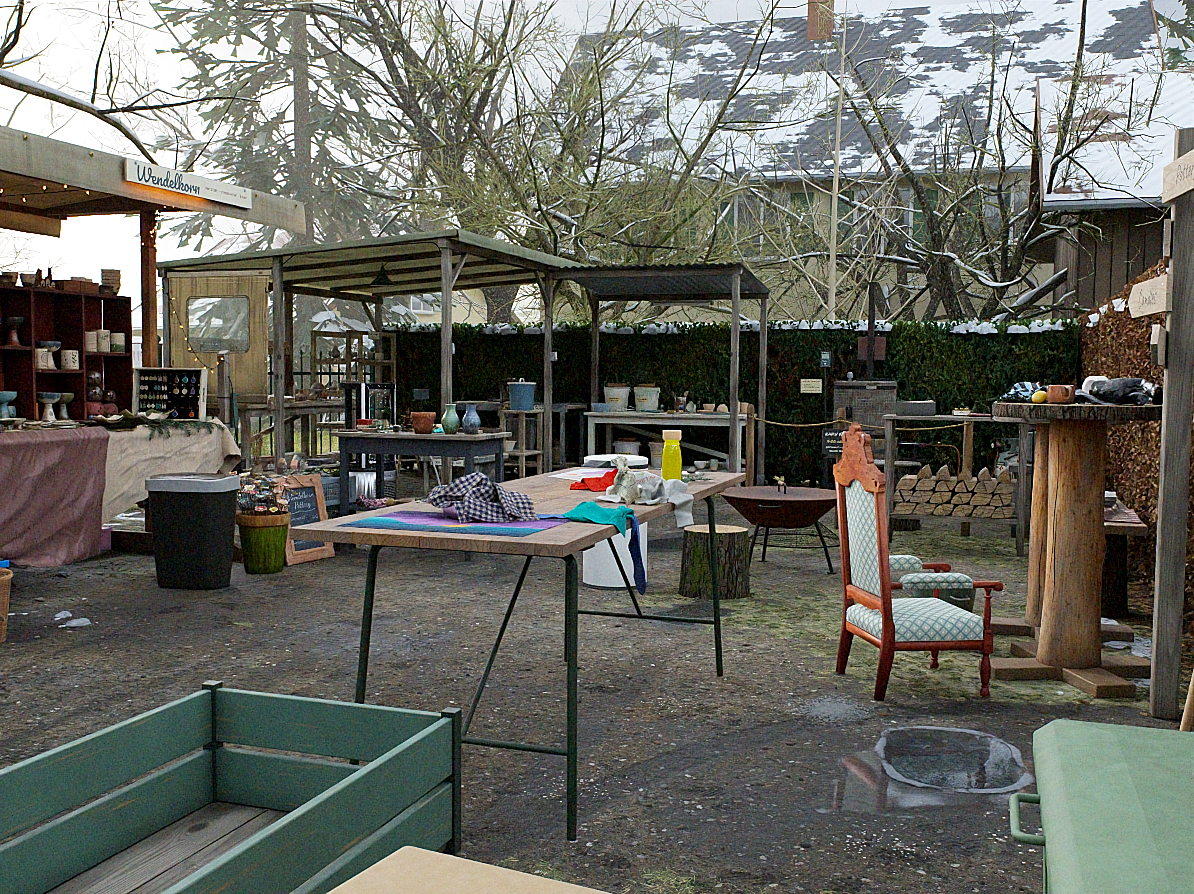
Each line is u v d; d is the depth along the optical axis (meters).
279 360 9.107
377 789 1.742
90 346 6.694
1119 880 1.309
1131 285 7.294
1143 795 1.561
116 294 6.950
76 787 1.828
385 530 2.701
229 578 6.023
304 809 1.562
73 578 6.197
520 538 2.592
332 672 4.311
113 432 6.056
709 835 2.818
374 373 12.901
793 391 11.469
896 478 8.424
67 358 6.552
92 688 4.063
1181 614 3.787
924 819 2.933
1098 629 4.313
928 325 11.023
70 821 1.819
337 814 1.635
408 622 5.187
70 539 5.773
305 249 8.887
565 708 3.877
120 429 6.098
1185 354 3.735
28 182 6.448
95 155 5.210
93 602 5.563
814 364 11.403
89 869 1.864
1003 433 11.029
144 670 4.313
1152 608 5.651
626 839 2.788
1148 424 6.443
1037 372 10.742
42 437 5.594
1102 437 4.252
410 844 1.850
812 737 3.591
